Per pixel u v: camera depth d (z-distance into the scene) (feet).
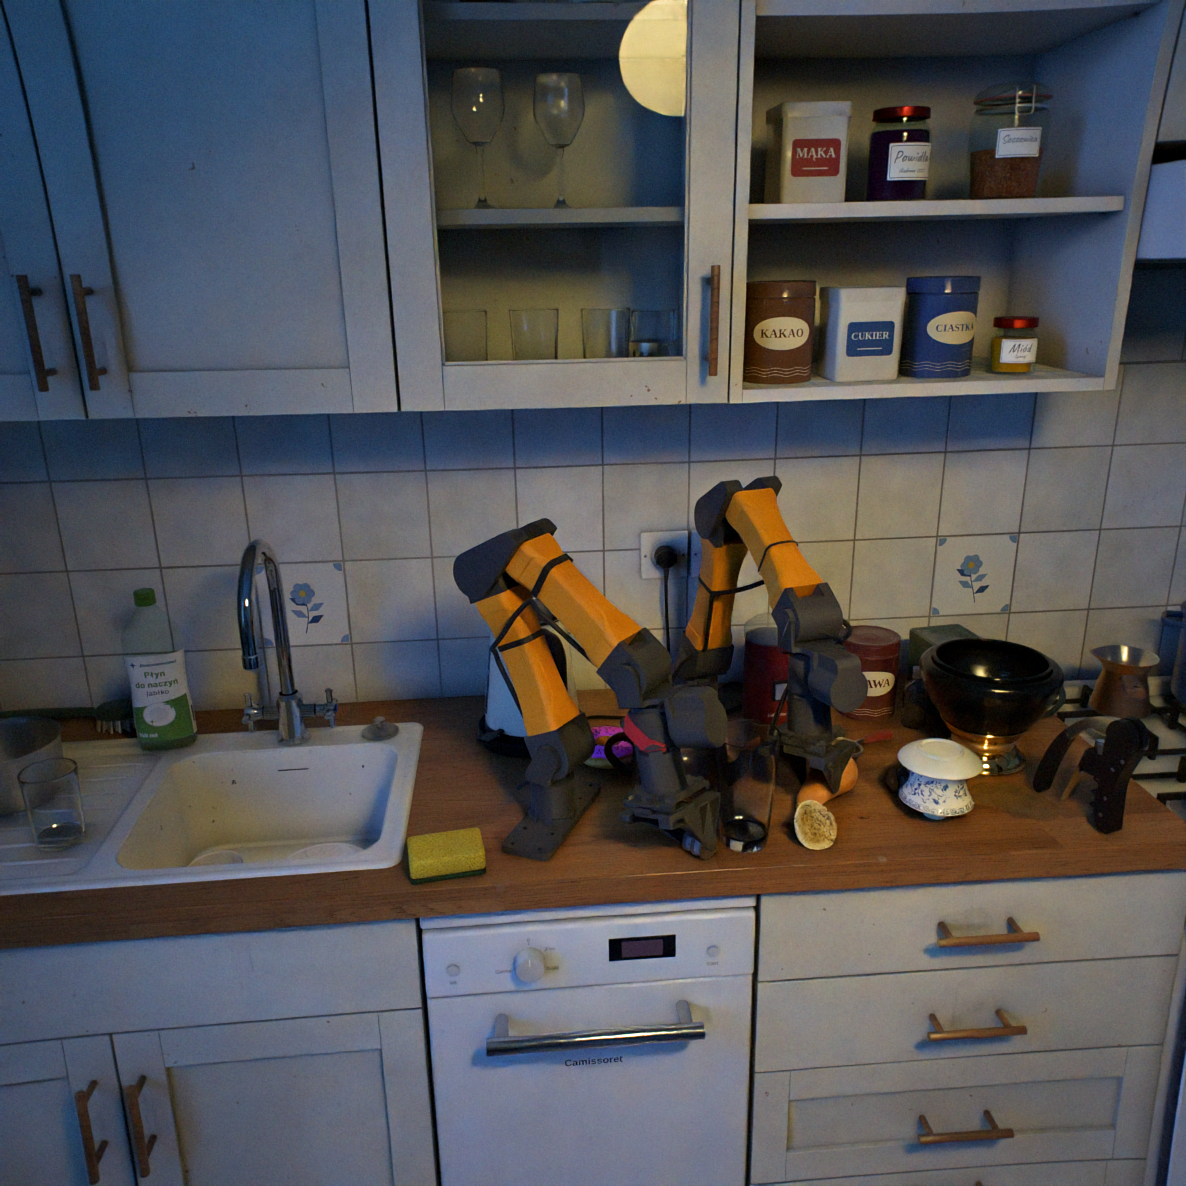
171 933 4.177
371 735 5.519
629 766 5.195
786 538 4.673
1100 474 5.986
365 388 4.452
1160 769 5.447
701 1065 4.702
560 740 4.412
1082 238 4.874
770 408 5.684
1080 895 4.598
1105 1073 4.937
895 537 5.998
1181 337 5.772
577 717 4.544
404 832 4.624
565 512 5.765
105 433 5.410
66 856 4.541
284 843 5.555
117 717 5.647
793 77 5.160
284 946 4.313
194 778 5.399
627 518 5.809
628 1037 4.376
